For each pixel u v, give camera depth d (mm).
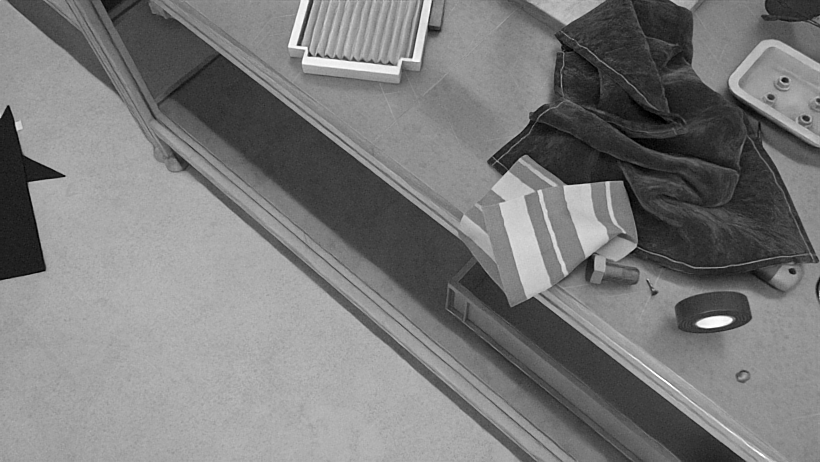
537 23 930
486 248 821
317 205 1587
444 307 1481
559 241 776
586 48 859
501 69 901
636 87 817
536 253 786
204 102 1710
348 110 880
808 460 697
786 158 838
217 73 1745
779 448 702
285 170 1627
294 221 1572
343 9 940
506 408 1404
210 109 1701
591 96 854
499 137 859
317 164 1631
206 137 1669
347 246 1544
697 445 1351
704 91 816
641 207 805
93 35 1465
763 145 846
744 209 794
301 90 897
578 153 802
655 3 880
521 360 1403
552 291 801
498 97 883
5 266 1794
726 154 797
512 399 1399
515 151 845
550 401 1396
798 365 736
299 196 1598
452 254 1531
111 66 1550
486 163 844
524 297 782
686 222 762
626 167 795
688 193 782
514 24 930
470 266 1359
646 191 771
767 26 919
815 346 744
